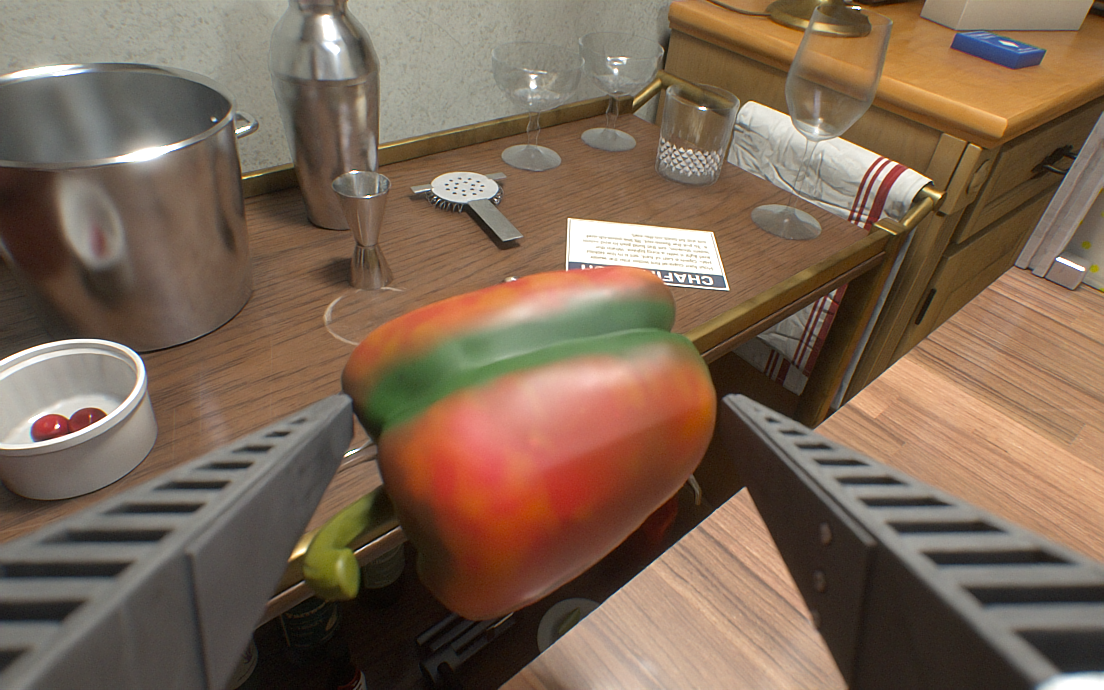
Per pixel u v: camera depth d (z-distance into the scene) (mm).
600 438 143
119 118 531
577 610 1026
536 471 136
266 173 677
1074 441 362
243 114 524
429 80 821
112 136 535
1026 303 466
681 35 1005
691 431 155
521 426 139
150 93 526
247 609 101
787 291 610
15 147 489
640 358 154
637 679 241
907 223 751
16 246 430
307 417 140
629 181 794
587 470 141
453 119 872
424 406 145
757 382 1128
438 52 810
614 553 1054
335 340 527
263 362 500
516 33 868
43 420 406
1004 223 995
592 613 259
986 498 324
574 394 144
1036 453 352
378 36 752
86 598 73
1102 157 444
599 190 768
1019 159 864
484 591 139
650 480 151
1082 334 443
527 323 156
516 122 852
